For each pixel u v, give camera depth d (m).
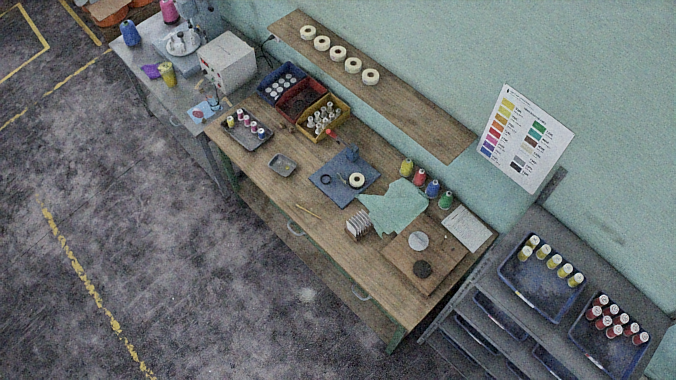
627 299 1.554
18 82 3.840
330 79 2.426
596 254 1.650
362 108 2.371
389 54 1.905
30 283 2.864
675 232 1.284
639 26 0.996
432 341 2.527
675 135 1.096
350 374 2.611
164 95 2.631
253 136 2.405
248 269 2.938
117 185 3.255
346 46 2.053
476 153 1.889
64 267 2.930
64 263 2.945
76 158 3.381
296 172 2.298
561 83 1.324
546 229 1.707
